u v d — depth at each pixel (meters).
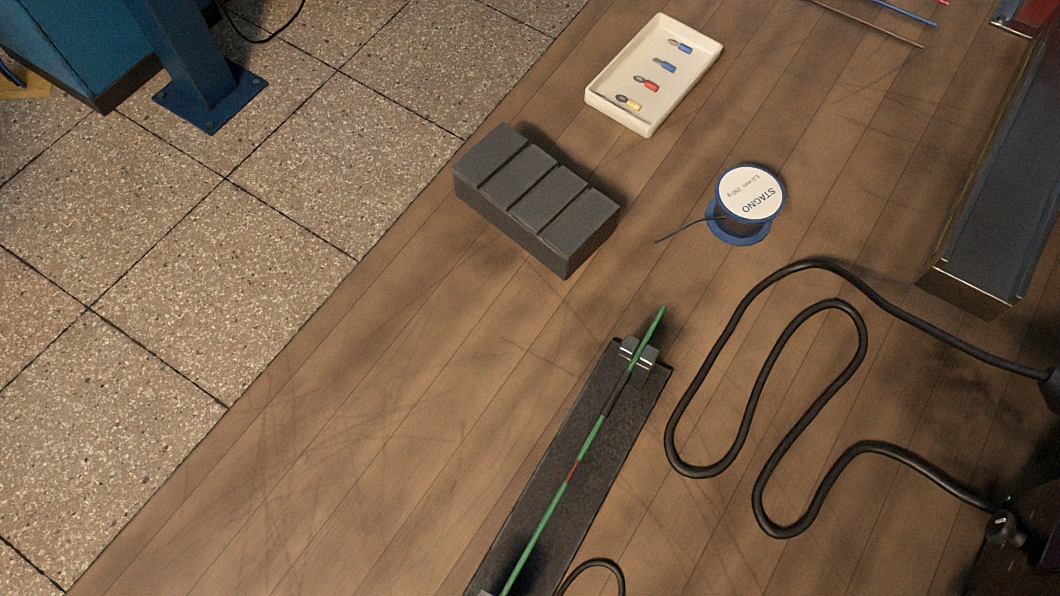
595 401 0.509
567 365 0.530
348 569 0.465
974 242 0.546
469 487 0.489
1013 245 0.545
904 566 0.471
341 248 1.604
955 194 0.602
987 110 0.642
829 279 0.564
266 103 1.783
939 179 0.608
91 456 1.392
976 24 0.688
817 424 0.512
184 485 0.488
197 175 1.685
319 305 1.541
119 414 1.430
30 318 1.519
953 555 0.475
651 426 0.510
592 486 0.483
